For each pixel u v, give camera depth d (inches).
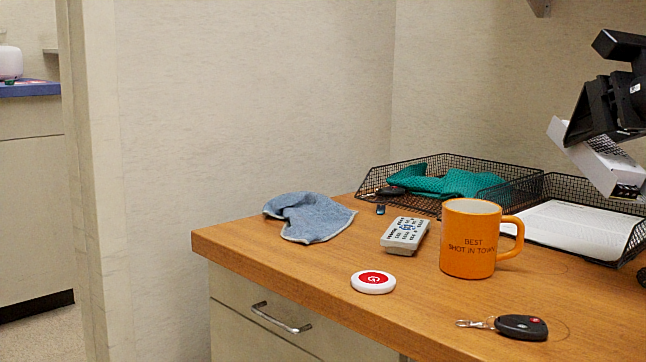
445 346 24.02
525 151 49.15
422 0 54.23
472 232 29.87
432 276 31.08
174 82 41.07
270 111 47.84
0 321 83.46
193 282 45.58
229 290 37.74
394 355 27.87
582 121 29.23
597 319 26.28
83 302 43.54
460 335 24.72
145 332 43.27
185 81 41.69
